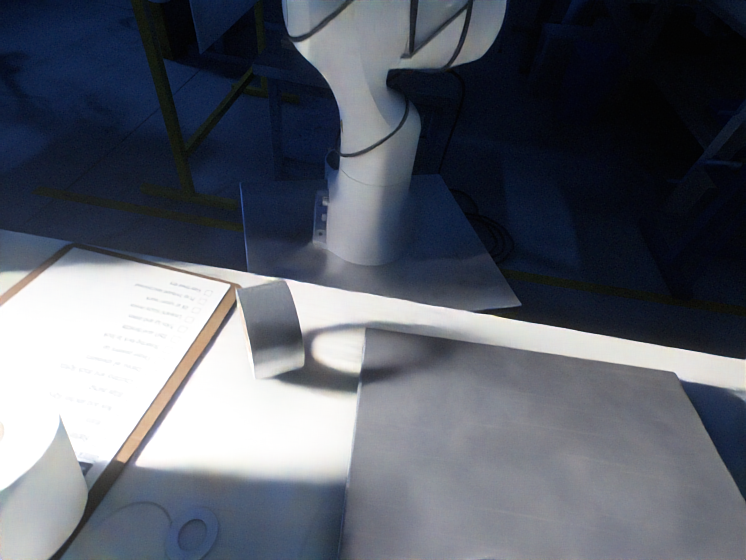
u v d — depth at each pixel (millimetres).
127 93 2777
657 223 2360
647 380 492
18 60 2868
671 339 1809
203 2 1721
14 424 311
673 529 390
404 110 585
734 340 1837
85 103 2634
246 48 3481
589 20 4253
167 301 530
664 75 3030
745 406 514
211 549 366
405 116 576
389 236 701
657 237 2206
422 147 2721
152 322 507
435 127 1856
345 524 362
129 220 1991
